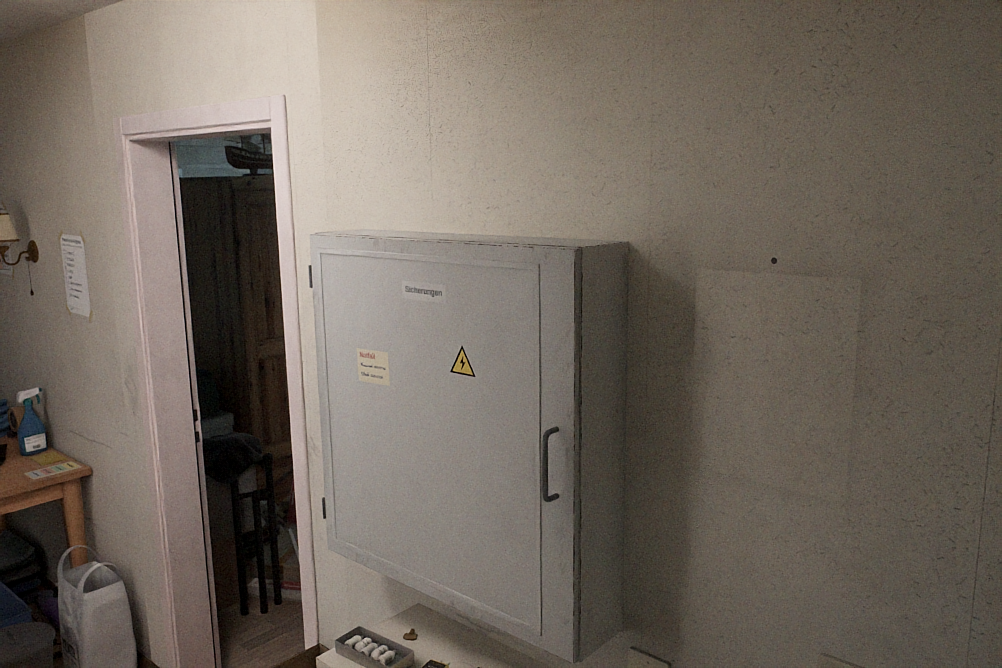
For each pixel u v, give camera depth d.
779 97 1.202
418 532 1.670
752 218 1.258
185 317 2.815
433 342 1.553
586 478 1.394
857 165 1.144
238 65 2.119
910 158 1.098
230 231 4.310
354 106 1.839
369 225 1.867
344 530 1.845
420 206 1.745
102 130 2.701
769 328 1.266
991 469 1.090
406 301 1.587
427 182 1.720
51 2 2.486
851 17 1.120
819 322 1.213
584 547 1.415
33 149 3.118
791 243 1.223
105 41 2.592
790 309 1.240
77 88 2.780
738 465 1.337
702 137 1.293
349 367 1.741
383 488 1.726
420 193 1.739
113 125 2.617
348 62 1.830
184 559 2.903
